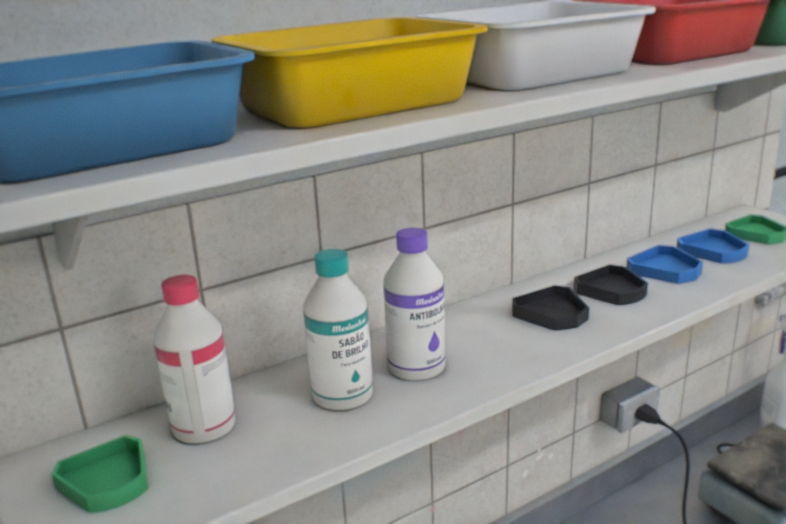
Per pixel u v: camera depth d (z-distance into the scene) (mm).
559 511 1321
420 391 845
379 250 949
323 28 769
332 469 727
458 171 979
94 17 694
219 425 771
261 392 857
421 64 677
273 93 642
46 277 736
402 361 856
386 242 951
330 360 789
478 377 867
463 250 1027
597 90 761
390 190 930
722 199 1328
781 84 1120
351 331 781
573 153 1085
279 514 995
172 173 549
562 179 1089
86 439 786
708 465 1317
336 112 651
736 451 1338
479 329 972
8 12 653
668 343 1376
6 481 725
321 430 785
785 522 1209
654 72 836
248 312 874
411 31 794
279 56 608
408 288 819
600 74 814
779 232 1183
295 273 892
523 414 1208
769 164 1379
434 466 1131
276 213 854
